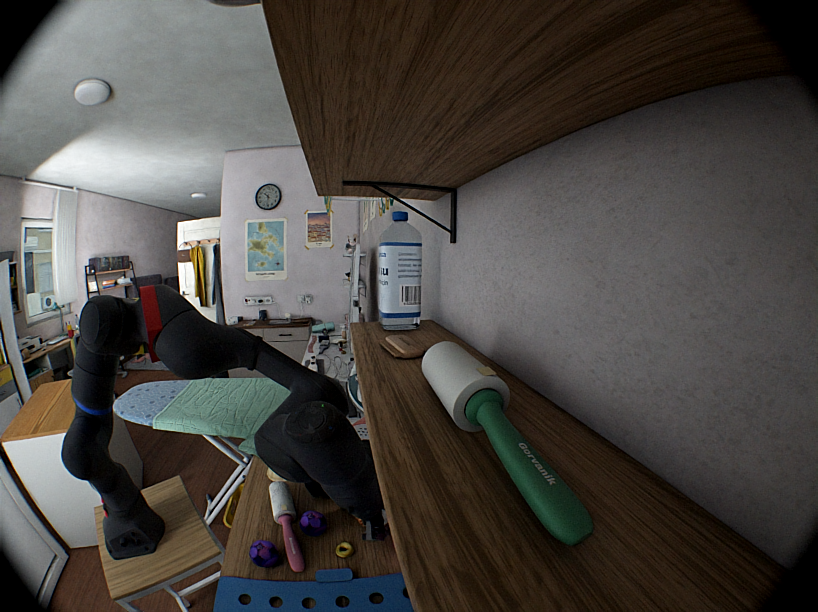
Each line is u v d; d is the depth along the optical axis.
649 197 0.143
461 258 0.487
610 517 0.109
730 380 0.087
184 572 0.310
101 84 0.531
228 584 0.262
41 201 1.019
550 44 0.094
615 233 0.182
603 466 0.156
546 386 0.277
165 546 0.347
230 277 2.686
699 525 0.069
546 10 0.068
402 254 0.518
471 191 0.429
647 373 0.156
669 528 0.081
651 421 0.147
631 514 0.105
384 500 0.157
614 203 0.177
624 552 0.081
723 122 0.062
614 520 0.105
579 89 0.131
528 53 0.108
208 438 0.898
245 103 1.522
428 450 0.198
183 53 0.733
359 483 0.322
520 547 0.105
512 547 0.106
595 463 0.161
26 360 0.805
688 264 0.120
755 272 0.070
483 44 0.108
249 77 1.207
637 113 0.128
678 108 0.092
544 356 0.282
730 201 0.079
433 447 0.202
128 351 0.320
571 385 0.240
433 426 0.231
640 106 0.121
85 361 0.275
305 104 0.180
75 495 0.445
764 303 0.064
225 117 1.647
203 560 0.364
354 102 0.186
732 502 0.059
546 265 0.274
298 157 2.597
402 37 0.107
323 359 1.693
